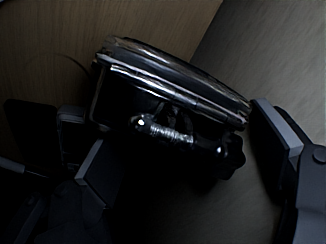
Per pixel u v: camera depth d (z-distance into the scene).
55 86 0.131
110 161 0.078
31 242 0.312
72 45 0.108
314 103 0.058
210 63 0.142
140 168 0.295
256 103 0.066
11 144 0.174
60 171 0.242
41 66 0.113
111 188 0.073
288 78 0.072
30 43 0.096
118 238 0.434
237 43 0.110
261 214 0.076
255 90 0.094
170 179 0.184
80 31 0.101
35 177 0.216
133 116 0.052
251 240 0.077
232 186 0.101
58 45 0.104
